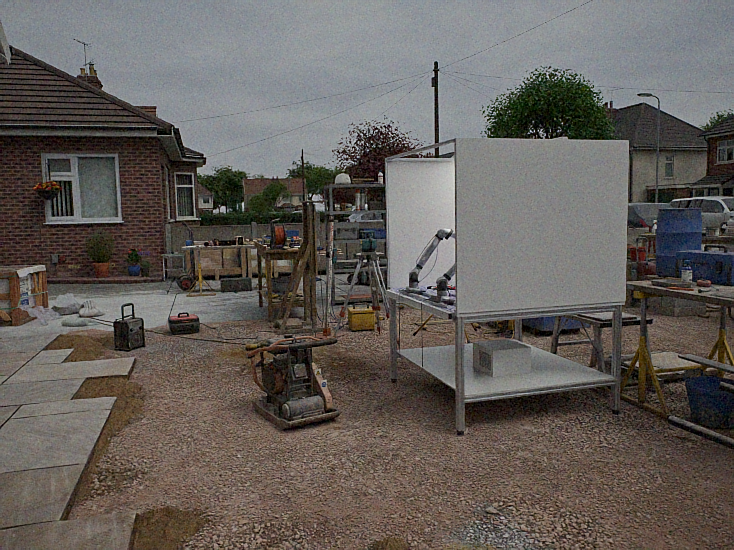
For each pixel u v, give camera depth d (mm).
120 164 12681
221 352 5714
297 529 2497
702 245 12271
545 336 6109
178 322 6576
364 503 2708
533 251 3504
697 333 6128
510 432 3517
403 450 3287
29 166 12236
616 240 3662
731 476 2897
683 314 7081
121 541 2325
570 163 3522
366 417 3829
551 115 32726
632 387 4283
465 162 3331
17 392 4351
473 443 3373
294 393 3886
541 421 3711
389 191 4509
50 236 12457
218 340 6282
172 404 4172
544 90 34335
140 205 12857
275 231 7197
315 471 3049
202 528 2524
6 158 12116
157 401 4261
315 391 3918
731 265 3692
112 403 4055
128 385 4574
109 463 3191
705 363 3977
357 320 6557
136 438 3554
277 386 3825
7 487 2813
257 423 3771
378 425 3674
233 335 6540
